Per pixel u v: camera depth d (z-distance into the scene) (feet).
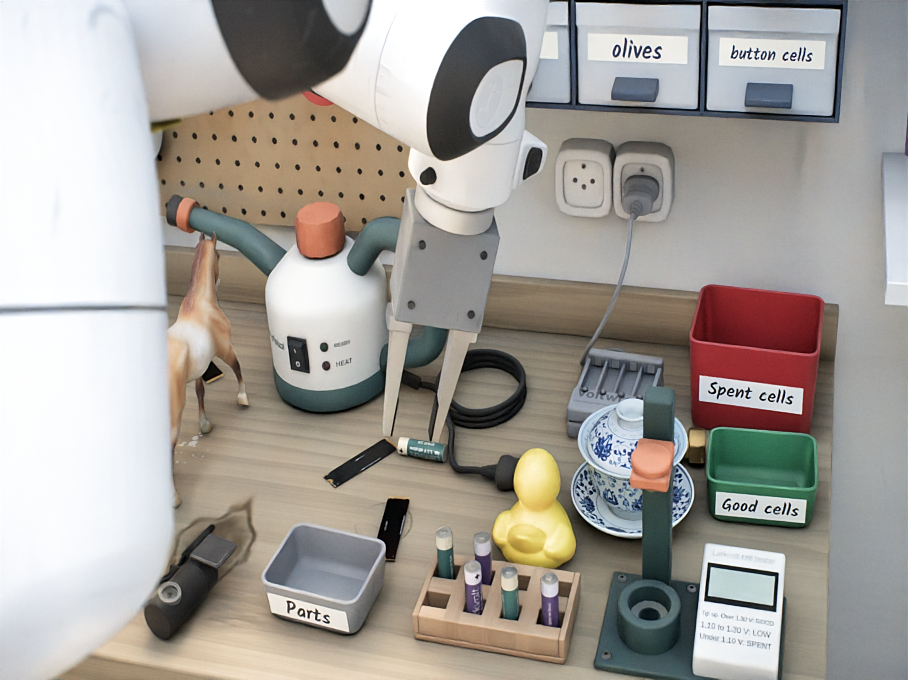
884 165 3.978
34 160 1.345
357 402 4.320
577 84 3.764
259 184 4.692
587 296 4.519
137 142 1.460
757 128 4.148
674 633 3.335
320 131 4.528
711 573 3.359
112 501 1.391
